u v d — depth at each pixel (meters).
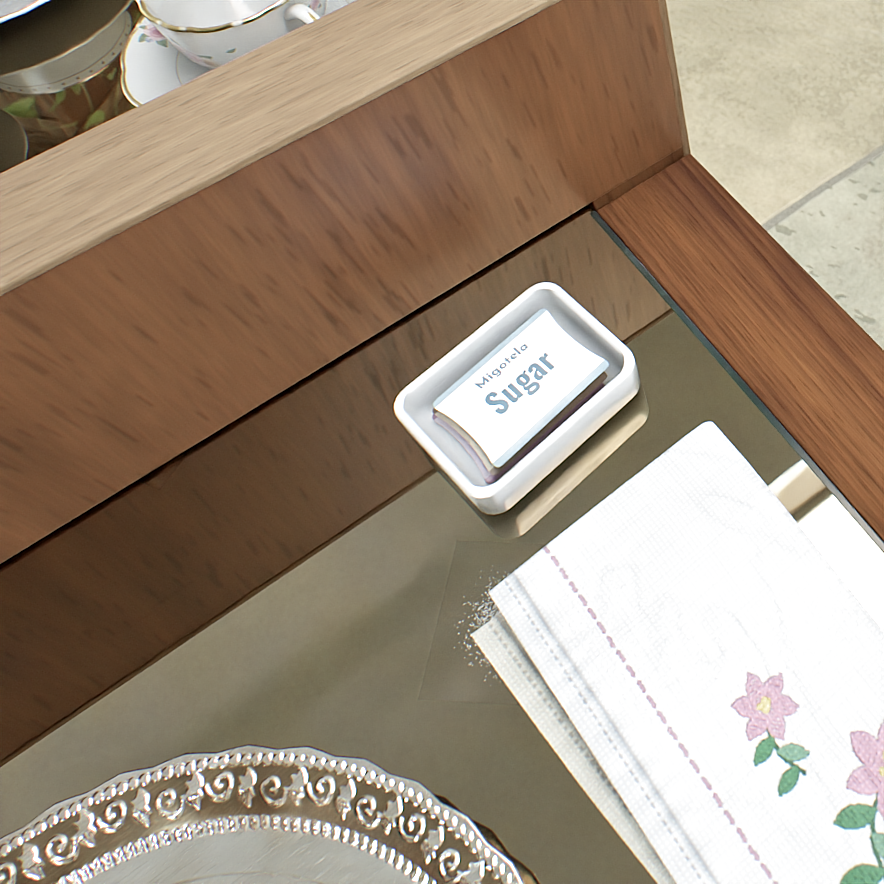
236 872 0.372
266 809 0.379
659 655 0.373
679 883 0.334
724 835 0.342
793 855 0.339
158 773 0.380
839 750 0.356
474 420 0.452
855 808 0.346
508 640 0.388
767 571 0.391
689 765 0.353
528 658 0.384
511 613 0.383
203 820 0.379
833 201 1.170
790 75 1.285
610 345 0.471
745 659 0.373
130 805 0.375
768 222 1.159
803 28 1.332
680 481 0.413
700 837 0.341
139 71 0.589
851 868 0.336
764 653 0.374
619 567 0.392
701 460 0.418
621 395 0.465
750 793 0.349
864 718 0.362
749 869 0.336
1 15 0.618
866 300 1.094
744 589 0.387
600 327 0.474
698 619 0.381
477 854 0.362
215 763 0.381
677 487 0.411
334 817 0.376
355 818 0.374
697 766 0.353
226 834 0.380
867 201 1.169
